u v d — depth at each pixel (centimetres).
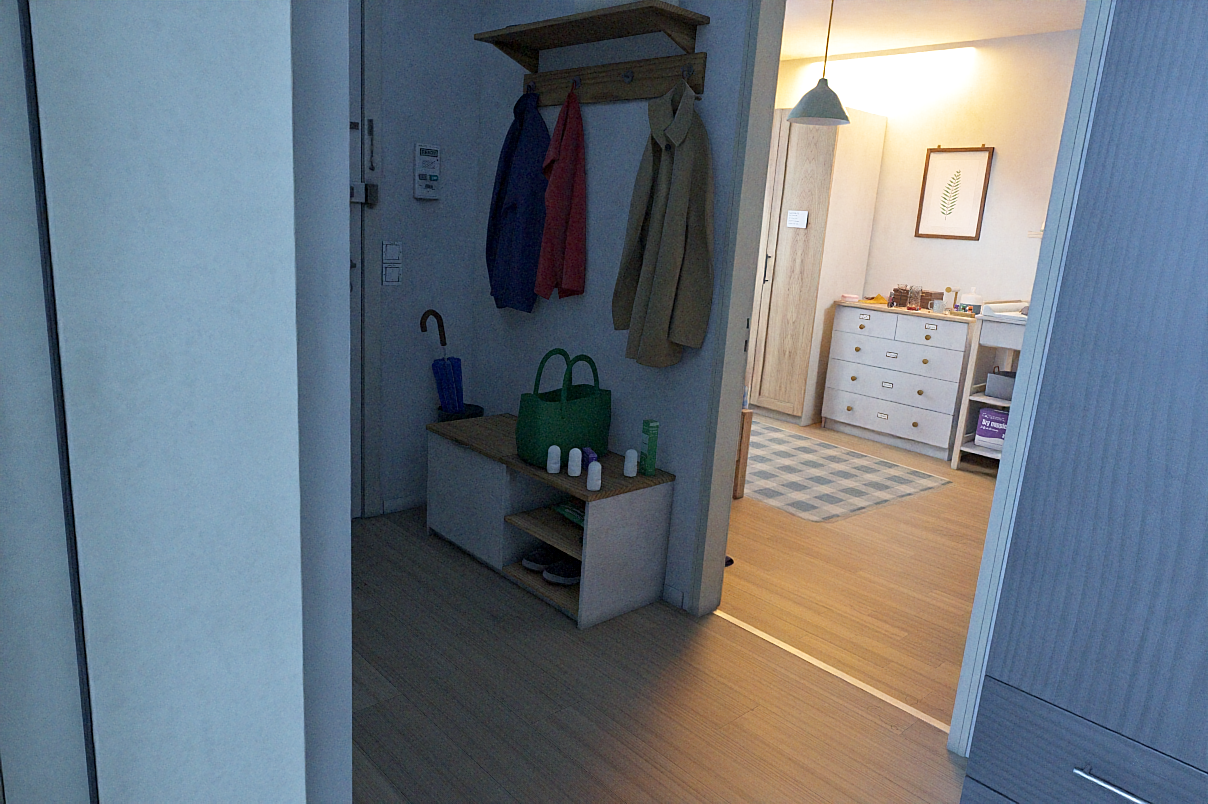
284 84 35.9
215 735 40.3
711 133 248.2
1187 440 123.5
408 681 225.3
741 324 254.8
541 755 198.5
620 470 274.8
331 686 48.9
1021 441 190.1
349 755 50.8
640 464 272.5
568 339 308.4
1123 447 129.9
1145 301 125.6
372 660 234.4
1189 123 119.1
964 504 409.2
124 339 33.8
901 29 480.5
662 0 241.8
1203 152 118.3
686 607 277.7
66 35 30.4
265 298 37.4
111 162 32.2
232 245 35.9
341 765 50.6
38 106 30.4
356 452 330.0
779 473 437.8
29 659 35.3
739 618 274.5
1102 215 128.6
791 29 498.9
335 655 48.6
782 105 597.8
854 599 294.7
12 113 30.9
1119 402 129.6
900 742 213.3
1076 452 135.1
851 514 382.4
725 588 296.4
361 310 318.8
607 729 210.3
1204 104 117.6
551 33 271.8
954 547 351.1
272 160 36.3
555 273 300.8
